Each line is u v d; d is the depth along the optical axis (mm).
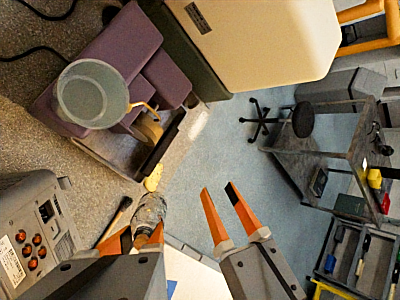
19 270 334
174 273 771
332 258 3695
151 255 153
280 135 2411
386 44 1898
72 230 485
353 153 1805
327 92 2570
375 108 2058
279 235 2947
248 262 269
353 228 3964
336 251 3931
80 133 373
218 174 2161
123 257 154
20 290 328
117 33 396
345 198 3994
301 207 3262
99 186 594
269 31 438
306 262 3515
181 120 667
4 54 458
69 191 551
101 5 563
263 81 555
